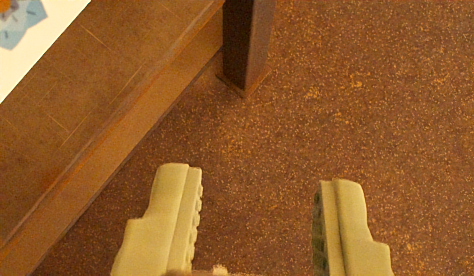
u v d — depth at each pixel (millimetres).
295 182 1484
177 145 1492
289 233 1472
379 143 1495
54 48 674
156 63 673
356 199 224
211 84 1507
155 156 1490
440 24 1525
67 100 668
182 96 1357
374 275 189
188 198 217
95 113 667
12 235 656
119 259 186
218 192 1481
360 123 1499
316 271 212
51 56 673
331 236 205
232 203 1479
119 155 1318
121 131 1323
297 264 1465
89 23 677
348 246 199
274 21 1524
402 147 1494
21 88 669
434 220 1476
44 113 667
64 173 662
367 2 1530
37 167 661
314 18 1525
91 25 677
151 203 214
